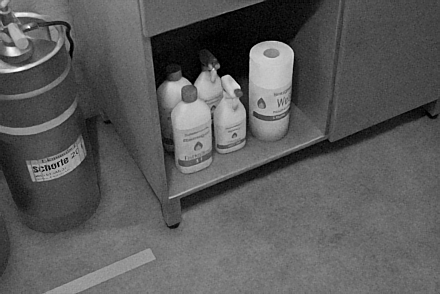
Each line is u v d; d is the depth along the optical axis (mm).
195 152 1708
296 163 2011
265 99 1732
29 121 1550
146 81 1427
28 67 1457
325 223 1845
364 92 1781
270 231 1828
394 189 1930
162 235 1824
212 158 1796
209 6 1349
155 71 2072
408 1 1637
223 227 1841
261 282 1710
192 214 1876
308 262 1752
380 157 2023
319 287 1697
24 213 1824
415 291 1683
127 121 1733
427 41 1776
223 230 1833
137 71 1466
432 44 1795
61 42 1518
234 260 1761
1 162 1697
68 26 1579
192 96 1599
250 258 1765
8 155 1639
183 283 1712
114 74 1679
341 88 1723
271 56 1729
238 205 1897
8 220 1872
